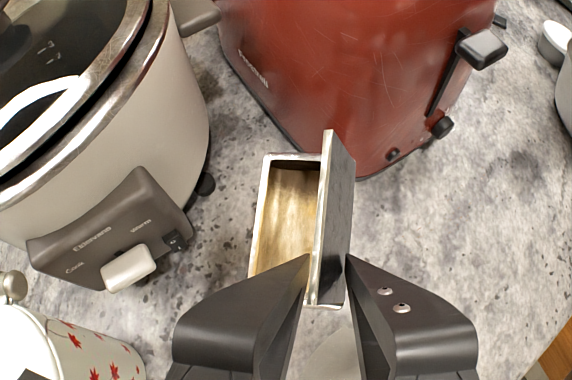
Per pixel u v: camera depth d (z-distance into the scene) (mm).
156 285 271
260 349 71
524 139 327
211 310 77
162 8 181
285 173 185
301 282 123
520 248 275
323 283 118
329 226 124
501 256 273
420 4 148
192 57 386
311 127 262
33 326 127
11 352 117
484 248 277
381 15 150
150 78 170
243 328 70
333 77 198
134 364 218
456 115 341
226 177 314
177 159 227
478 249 277
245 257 281
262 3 208
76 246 172
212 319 72
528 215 289
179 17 211
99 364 163
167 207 206
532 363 228
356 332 112
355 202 300
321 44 183
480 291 261
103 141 154
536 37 410
